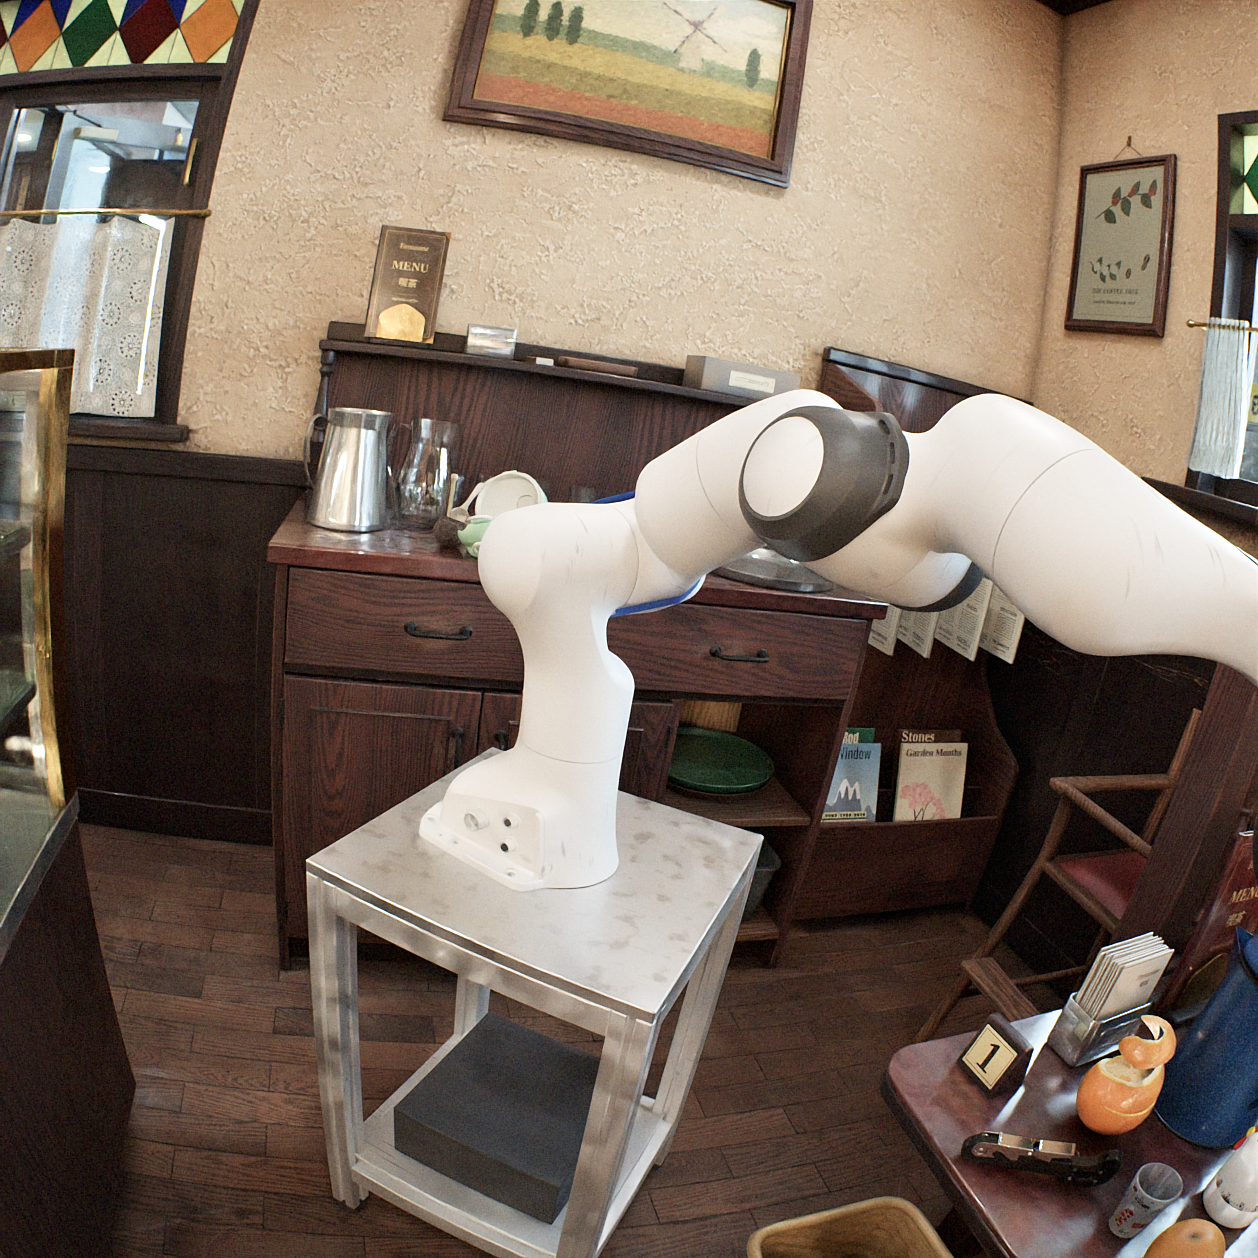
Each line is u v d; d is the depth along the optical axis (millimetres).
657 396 1821
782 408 636
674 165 1714
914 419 1983
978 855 2034
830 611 1537
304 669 1349
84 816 1759
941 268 1932
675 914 851
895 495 501
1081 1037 658
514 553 749
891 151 1815
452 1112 972
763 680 1546
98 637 1668
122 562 1645
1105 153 1741
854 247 1864
